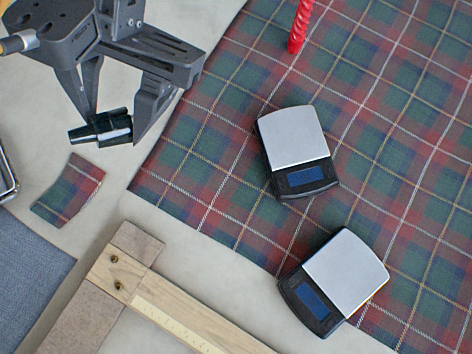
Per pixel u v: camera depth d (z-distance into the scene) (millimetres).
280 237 510
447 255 503
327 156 511
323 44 575
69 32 243
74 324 470
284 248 506
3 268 503
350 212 517
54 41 238
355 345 480
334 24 583
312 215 516
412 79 561
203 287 497
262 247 507
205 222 515
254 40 578
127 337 484
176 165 534
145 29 353
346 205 519
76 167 530
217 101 555
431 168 530
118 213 520
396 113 549
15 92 563
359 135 542
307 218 515
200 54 339
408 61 568
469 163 531
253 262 503
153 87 341
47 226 517
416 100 553
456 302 489
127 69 570
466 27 580
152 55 314
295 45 546
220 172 531
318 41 577
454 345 478
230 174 530
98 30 269
